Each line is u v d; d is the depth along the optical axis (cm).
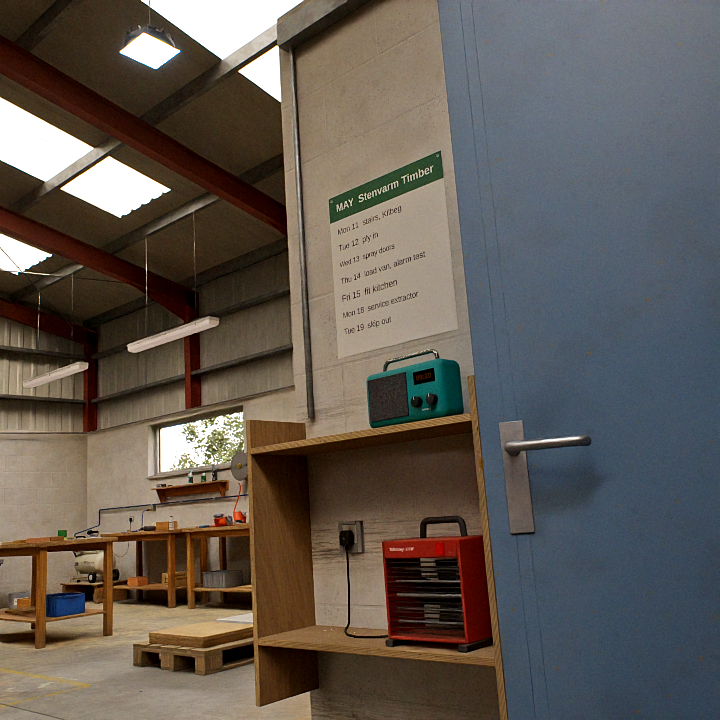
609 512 128.1
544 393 135.4
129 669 500.3
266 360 906.7
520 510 133.1
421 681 187.1
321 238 228.5
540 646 128.6
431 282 198.6
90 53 611.3
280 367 890.4
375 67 221.4
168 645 497.4
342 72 230.5
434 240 199.5
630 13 141.4
